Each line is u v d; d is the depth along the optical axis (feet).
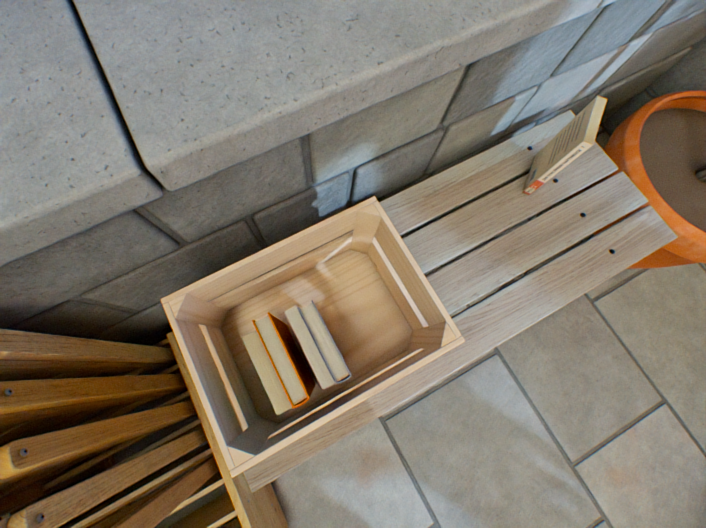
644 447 3.281
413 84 1.378
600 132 4.338
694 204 2.677
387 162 2.077
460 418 3.313
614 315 3.646
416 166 2.376
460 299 2.144
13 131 1.091
